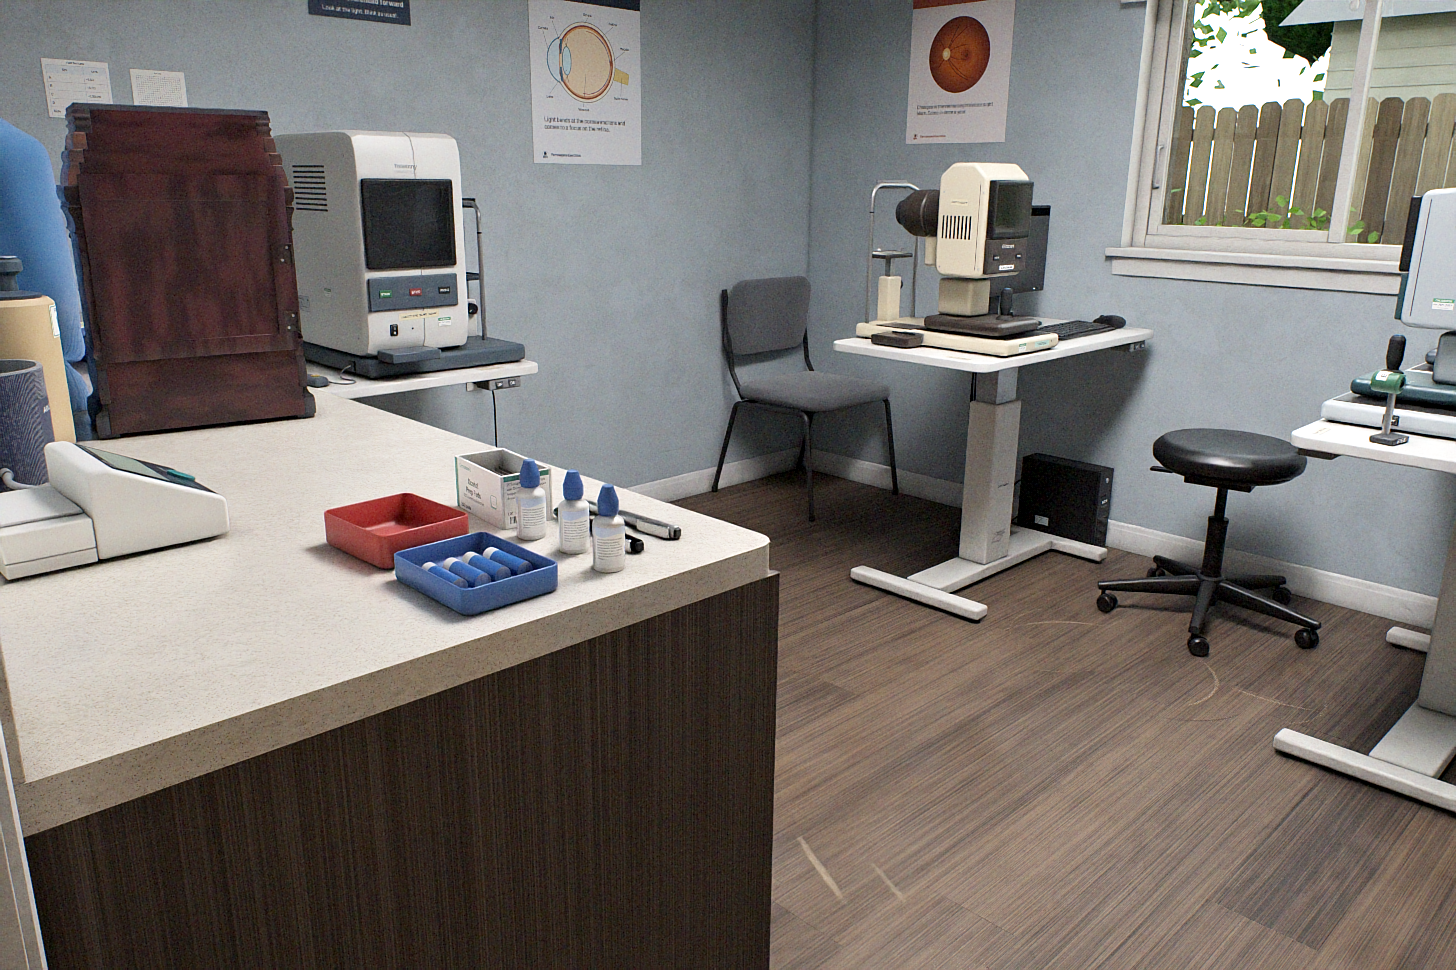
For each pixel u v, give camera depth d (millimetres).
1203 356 3366
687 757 920
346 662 702
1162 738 2425
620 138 3666
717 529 976
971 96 3777
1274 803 2175
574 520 899
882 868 1956
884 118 4056
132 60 2611
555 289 3607
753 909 1032
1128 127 3403
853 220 4248
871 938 1775
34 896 574
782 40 4104
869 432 4385
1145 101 3413
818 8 4182
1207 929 1805
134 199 1234
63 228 1402
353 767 694
